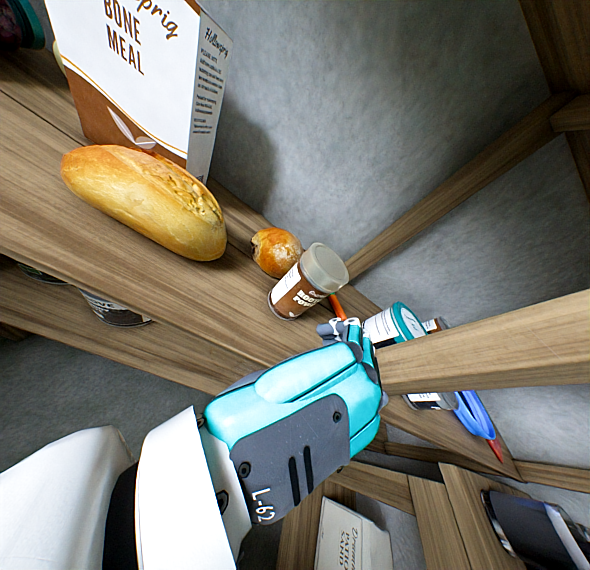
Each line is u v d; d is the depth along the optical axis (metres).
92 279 0.134
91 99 0.175
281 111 0.251
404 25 0.184
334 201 0.323
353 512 0.534
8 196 0.131
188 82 0.157
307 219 0.359
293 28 0.199
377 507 0.659
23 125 0.166
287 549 0.508
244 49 0.217
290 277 0.195
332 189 0.310
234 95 0.249
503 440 0.503
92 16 0.136
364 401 0.058
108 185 0.125
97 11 0.134
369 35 0.192
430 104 0.218
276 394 0.052
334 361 0.059
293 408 0.051
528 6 0.154
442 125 0.229
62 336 0.354
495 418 0.547
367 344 0.086
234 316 0.192
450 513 0.285
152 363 0.415
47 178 0.154
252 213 0.341
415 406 0.298
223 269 0.219
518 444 0.488
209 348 0.510
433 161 0.256
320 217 0.351
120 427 0.567
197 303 0.175
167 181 0.142
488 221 0.296
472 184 0.235
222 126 0.278
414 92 0.214
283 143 0.277
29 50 0.223
